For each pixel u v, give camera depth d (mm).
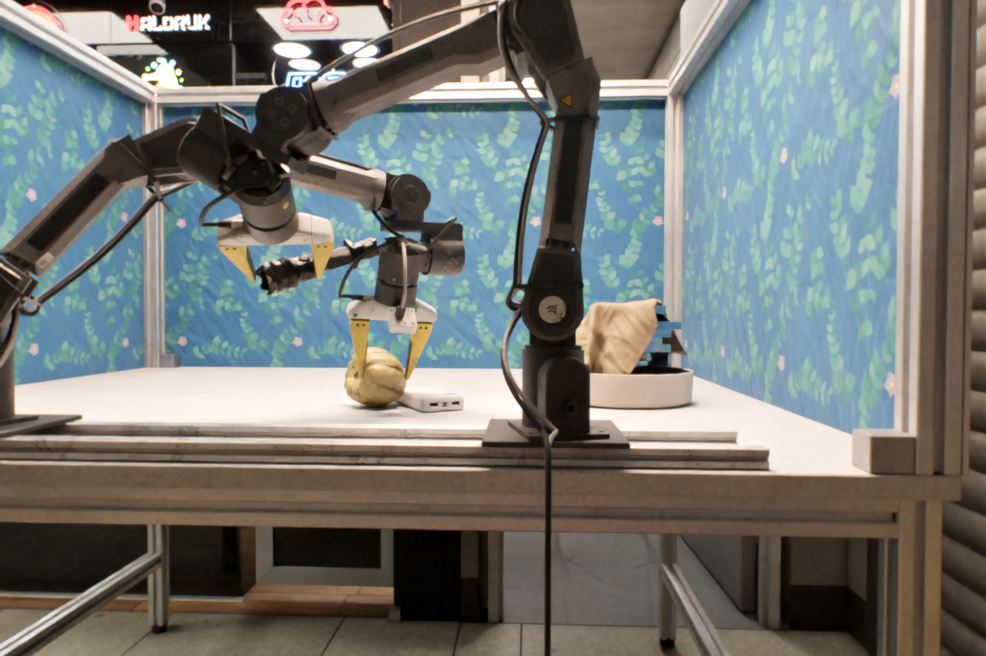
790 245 1009
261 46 3232
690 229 1637
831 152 873
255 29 3161
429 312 989
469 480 632
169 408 1032
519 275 652
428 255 942
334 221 1806
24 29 1323
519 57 676
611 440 635
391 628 1844
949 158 604
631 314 1058
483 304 1790
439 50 676
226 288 1825
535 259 654
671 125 1714
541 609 1964
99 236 1613
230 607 1974
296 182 876
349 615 1921
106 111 1638
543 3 646
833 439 786
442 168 1787
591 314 1093
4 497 668
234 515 655
